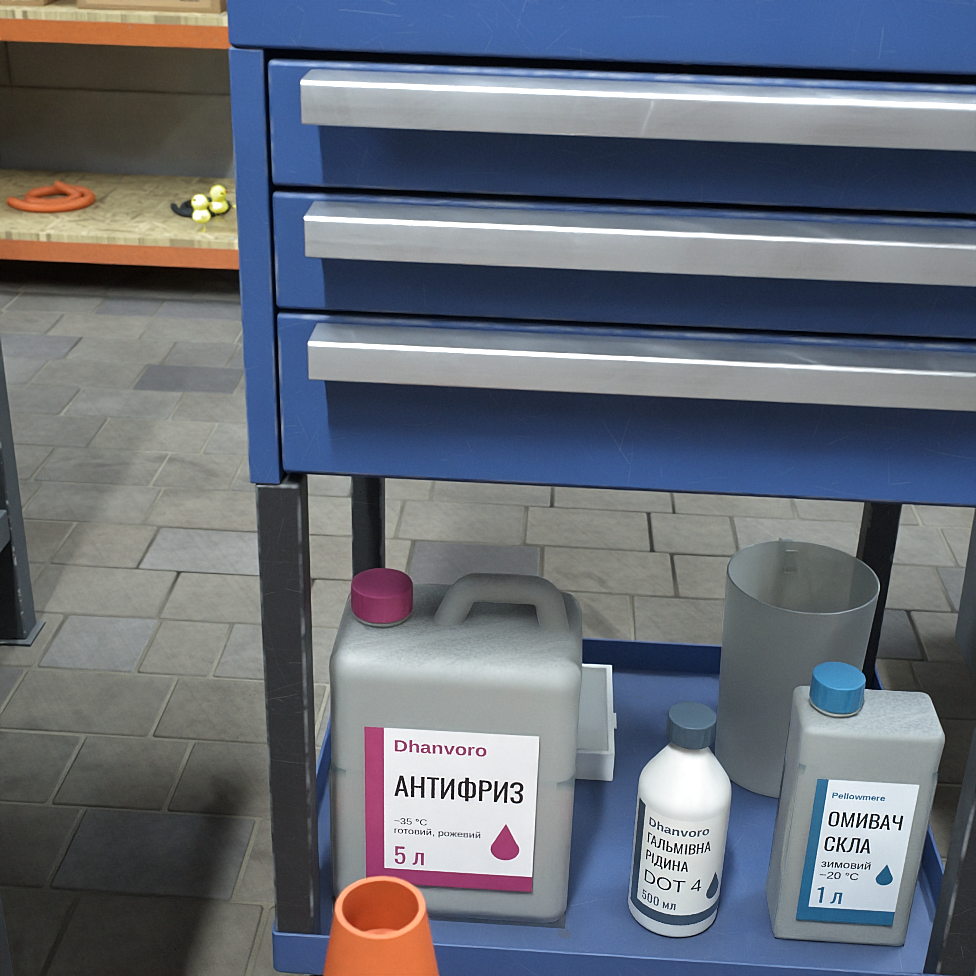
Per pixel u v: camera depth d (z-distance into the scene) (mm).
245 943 1316
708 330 872
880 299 851
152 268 3118
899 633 1836
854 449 893
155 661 1732
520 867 1123
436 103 784
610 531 2067
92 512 2078
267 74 828
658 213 837
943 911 1062
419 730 1073
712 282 852
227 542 2009
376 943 692
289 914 1087
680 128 781
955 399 839
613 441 900
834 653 1240
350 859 1135
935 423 882
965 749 1615
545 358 843
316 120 792
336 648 1075
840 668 1083
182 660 1735
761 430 891
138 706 1647
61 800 1492
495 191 837
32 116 3267
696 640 1808
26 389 2486
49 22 2667
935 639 1825
